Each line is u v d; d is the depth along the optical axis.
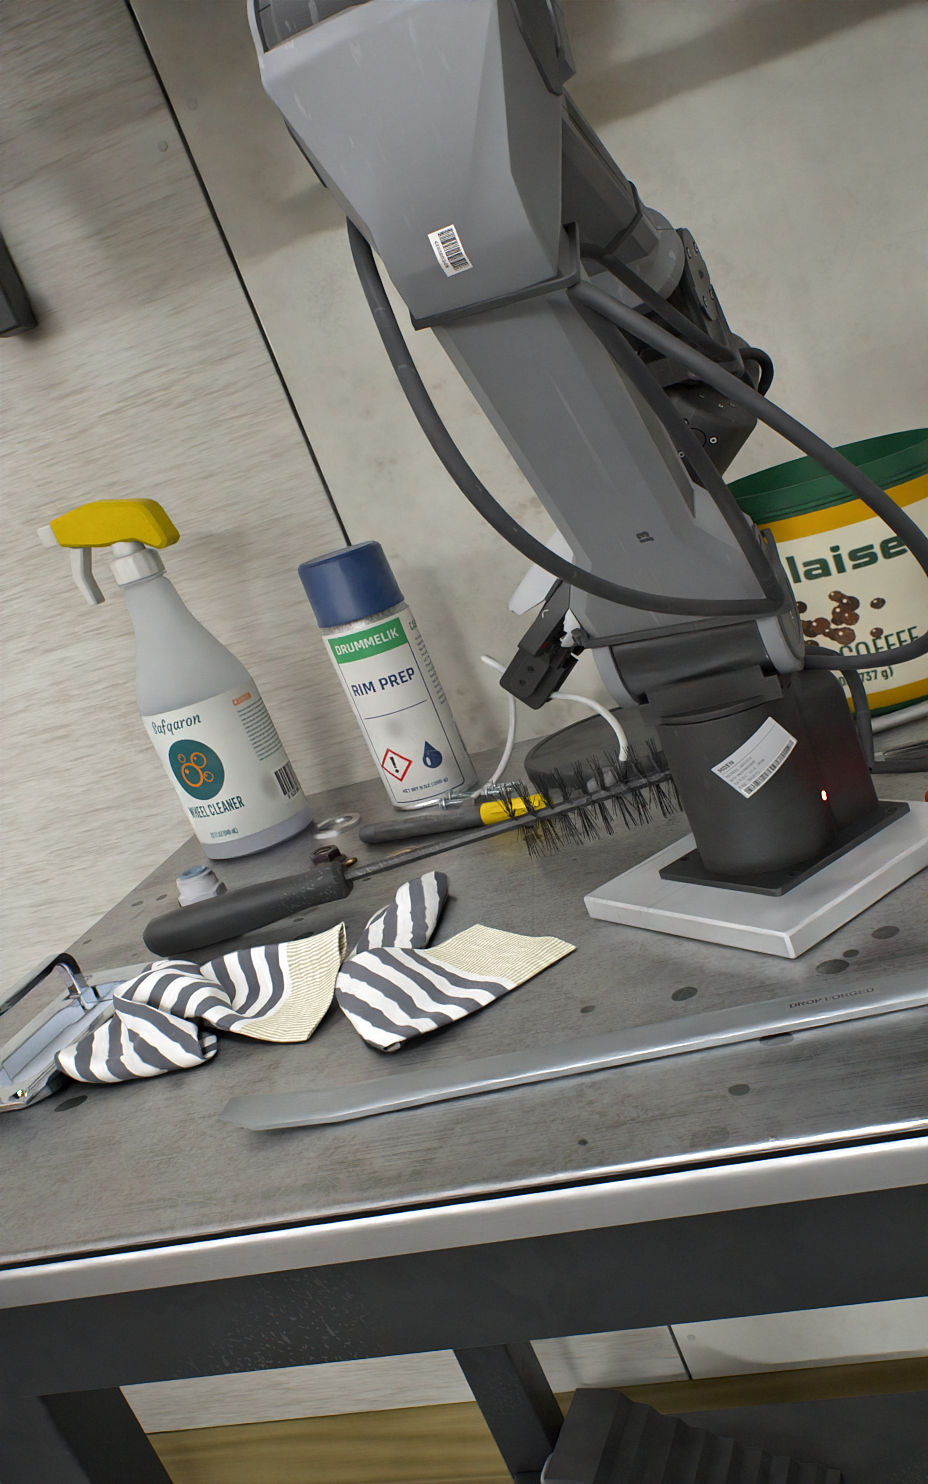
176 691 0.933
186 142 0.968
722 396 0.710
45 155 0.983
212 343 1.009
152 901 0.937
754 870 0.602
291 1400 1.394
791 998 0.507
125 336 1.020
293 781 0.985
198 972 0.704
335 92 0.415
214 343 1.008
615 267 0.604
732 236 0.911
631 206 0.587
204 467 1.045
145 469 1.056
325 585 0.902
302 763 1.122
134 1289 0.526
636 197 0.594
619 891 0.644
